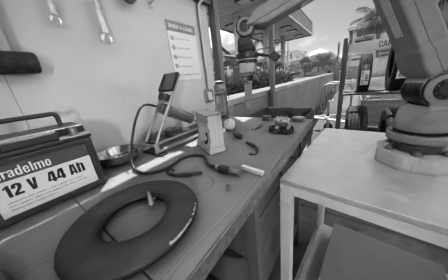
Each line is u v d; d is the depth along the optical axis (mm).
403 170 475
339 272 715
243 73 488
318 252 902
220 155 592
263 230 589
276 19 471
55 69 556
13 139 368
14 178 355
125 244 251
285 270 611
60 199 417
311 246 937
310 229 1287
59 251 256
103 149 690
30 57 461
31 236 325
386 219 362
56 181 407
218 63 1175
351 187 434
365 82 1666
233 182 426
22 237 325
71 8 573
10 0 472
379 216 369
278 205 712
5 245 311
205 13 1076
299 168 548
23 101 508
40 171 384
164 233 263
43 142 383
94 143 663
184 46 965
